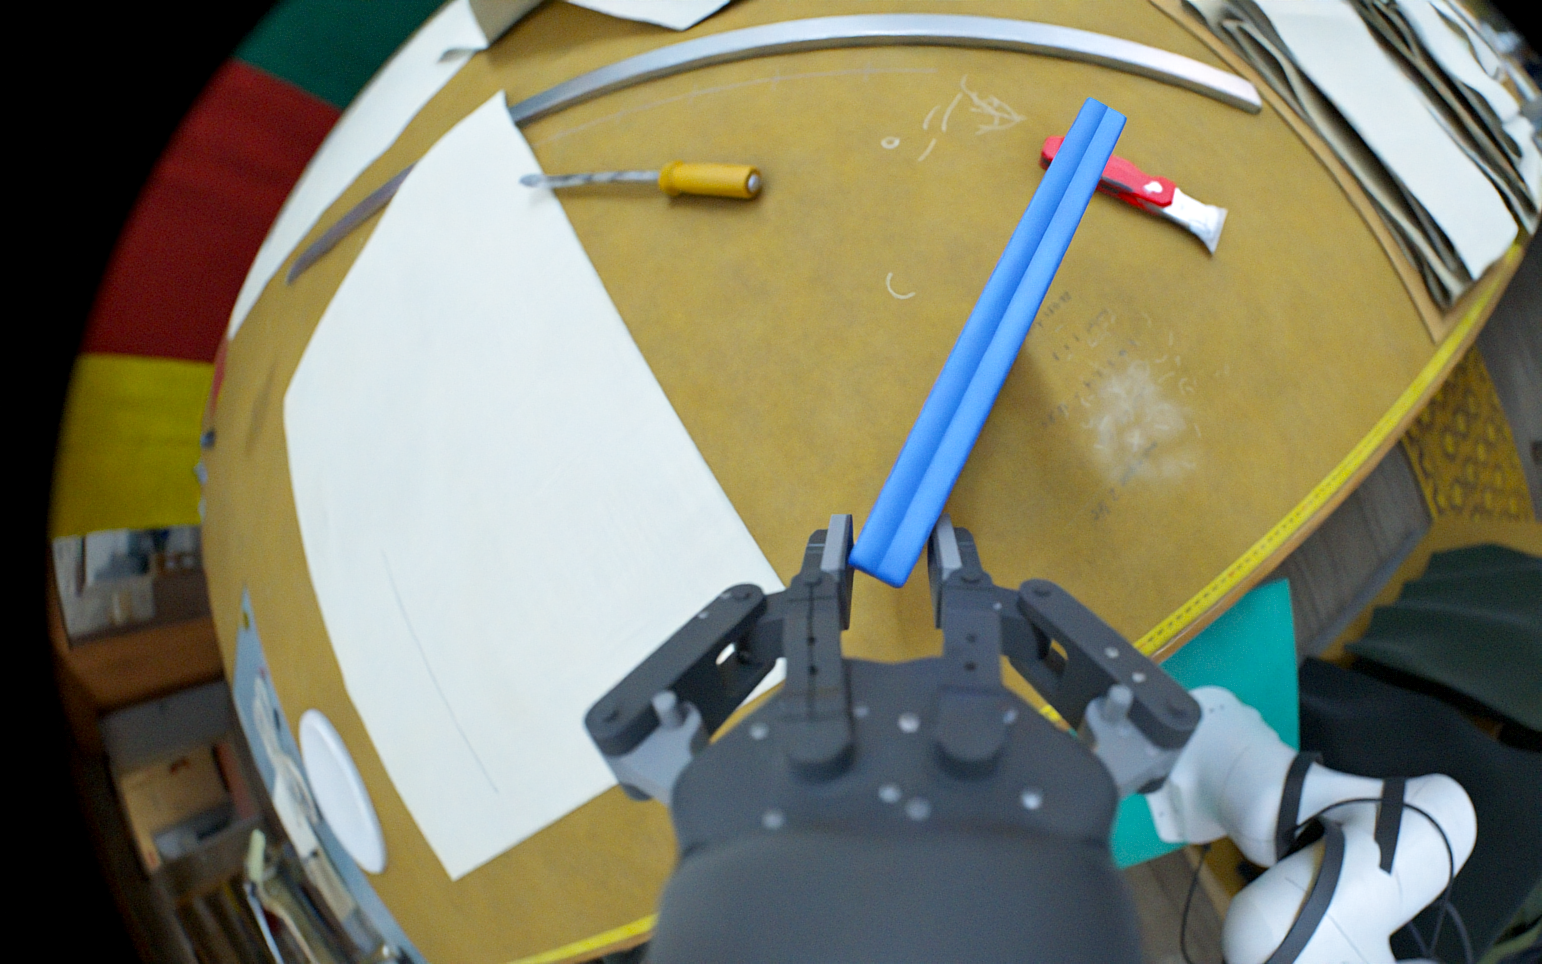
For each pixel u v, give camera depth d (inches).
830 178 13.98
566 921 18.32
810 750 3.16
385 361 16.49
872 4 12.71
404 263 16.00
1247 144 11.97
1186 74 11.21
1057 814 3.03
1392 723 23.61
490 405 15.96
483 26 11.47
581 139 14.54
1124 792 3.60
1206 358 13.42
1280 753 14.94
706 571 15.60
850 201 14.02
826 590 5.17
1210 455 13.75
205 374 30.38
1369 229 11.55
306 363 17.62
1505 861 8.64
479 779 17.87
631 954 43.73
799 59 13.41
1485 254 7.84
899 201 13.88
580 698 16.62
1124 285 13.47
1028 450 14.35
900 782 3.32
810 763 3.11
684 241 14.66
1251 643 21.31
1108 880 2.05
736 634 4.80
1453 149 7.38
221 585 22.72
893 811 3.12
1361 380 12.64
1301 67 8.85
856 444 14.82
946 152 13.50
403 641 17.71
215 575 23.08
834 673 3.90
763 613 5.15
